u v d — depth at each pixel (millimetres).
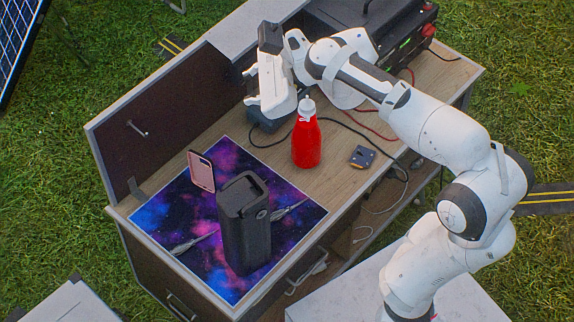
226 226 1793
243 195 1745
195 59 1999
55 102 3257
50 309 2019
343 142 2214
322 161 2176
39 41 3460
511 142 3136
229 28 2009
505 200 1443
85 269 2817
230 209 1737
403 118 1500
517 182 1464
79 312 2013
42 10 2928
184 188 2125
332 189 2122
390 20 2175
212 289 1950
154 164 2129
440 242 1587
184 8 3510
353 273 2119
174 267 1987
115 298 2747
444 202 1437
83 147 3121
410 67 2377
